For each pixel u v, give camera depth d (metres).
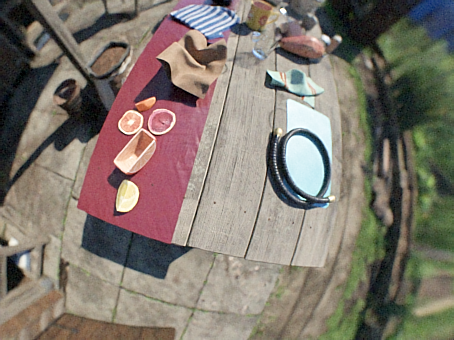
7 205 1.102
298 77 0.371
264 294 1.013
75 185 1.136
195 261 1.063
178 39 0.422
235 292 1.023
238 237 0.342
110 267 1.049
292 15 0.473
